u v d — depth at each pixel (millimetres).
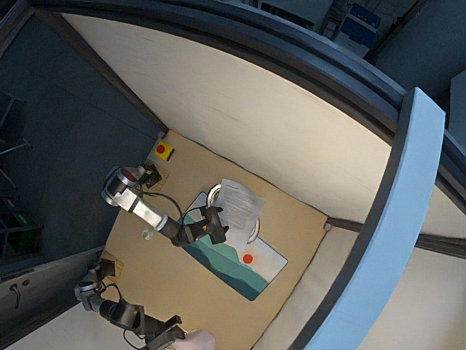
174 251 873
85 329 631
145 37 224
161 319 839
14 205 1487
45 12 182
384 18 1195
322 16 1166
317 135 269
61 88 1792
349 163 284
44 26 1937
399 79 1172
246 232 832
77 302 729
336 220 786
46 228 1637
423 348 202
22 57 1884
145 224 884
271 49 118
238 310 846
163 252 872
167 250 873
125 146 1710
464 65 667
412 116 95
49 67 1833
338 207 623
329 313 86
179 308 846
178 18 123
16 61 1883
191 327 836
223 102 336
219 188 859
